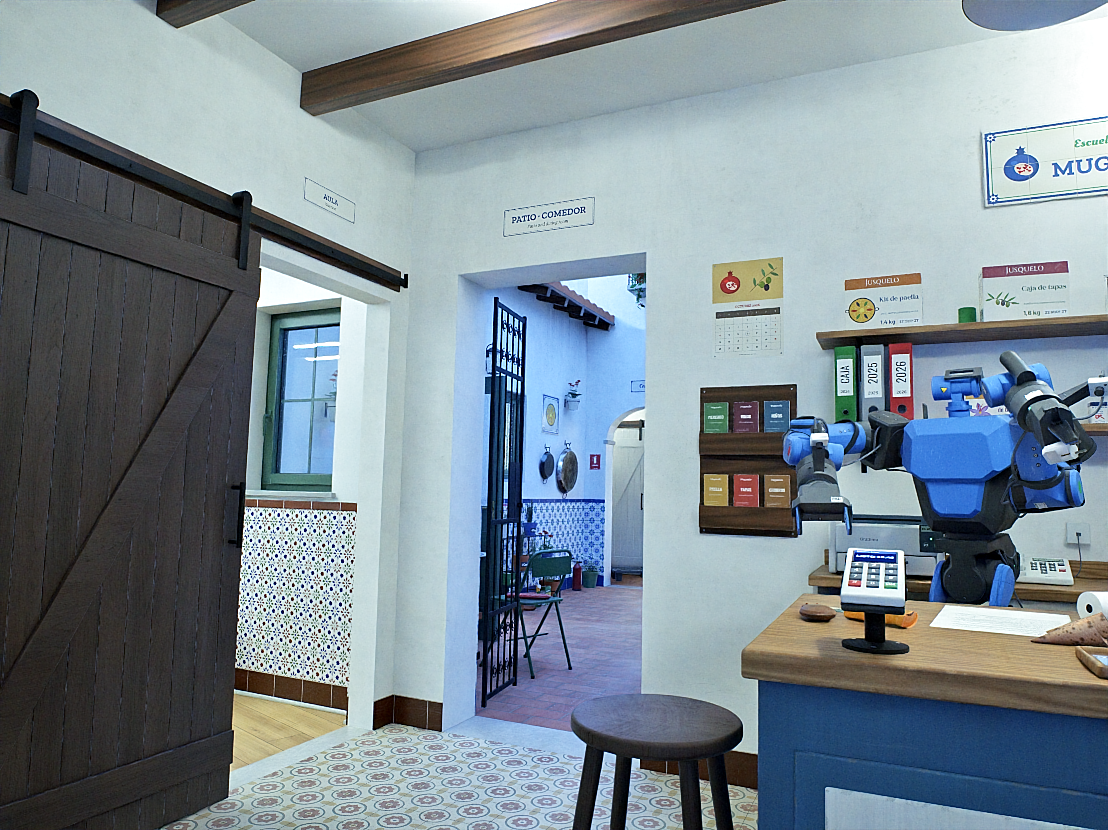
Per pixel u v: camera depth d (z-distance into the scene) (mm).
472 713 3831
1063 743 884
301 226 3217
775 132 3182
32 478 2120
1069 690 870
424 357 3835
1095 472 2584
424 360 3833
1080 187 2679
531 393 8257
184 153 2688
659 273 3342
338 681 3852
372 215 3655
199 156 2746
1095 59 2702
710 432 3132
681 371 3254
